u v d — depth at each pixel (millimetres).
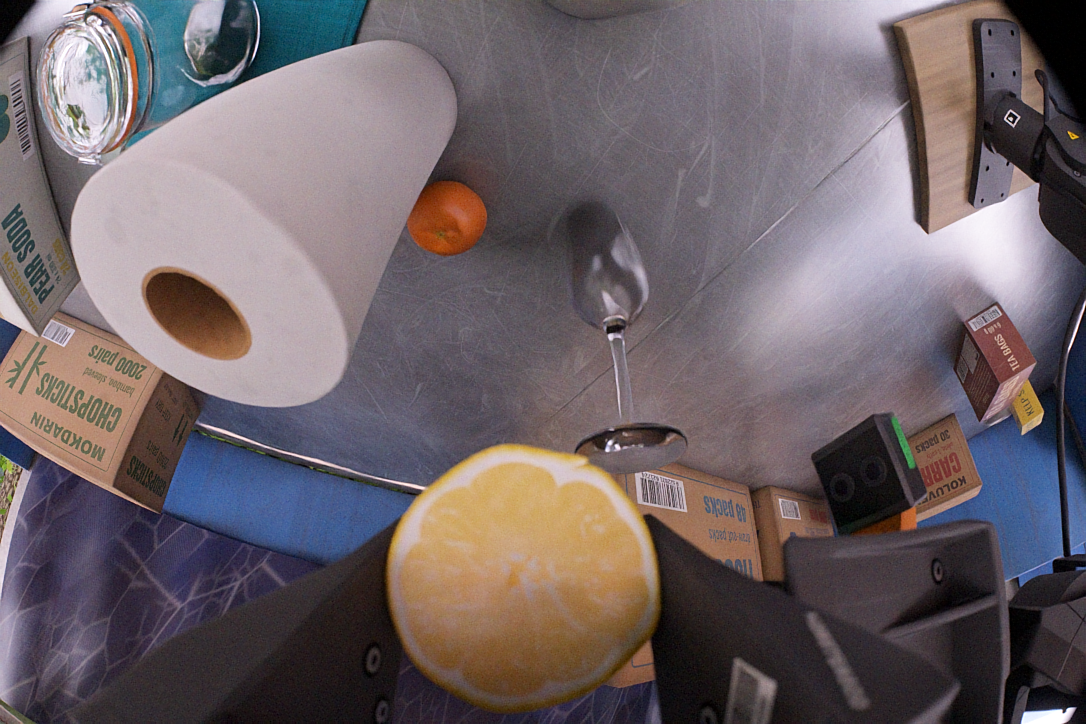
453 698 729
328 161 78
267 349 100
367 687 55
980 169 100
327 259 79
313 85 80
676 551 68
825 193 214
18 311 159
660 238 292
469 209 243
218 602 572
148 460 435
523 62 173
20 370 240
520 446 83
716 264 307
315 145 75
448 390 524
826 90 139
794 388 466
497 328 409
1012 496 392
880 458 97
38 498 358
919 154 140
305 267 74
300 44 141
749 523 768
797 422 552
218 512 688
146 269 65
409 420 609
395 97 115
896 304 291
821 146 180
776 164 207
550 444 660
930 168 138
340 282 87
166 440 496
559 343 426
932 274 237
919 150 136
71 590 351
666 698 60
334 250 82
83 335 352
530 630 66
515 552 73
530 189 263
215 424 694
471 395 532
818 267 282
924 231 200
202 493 684
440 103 162
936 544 50
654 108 193
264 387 120
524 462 81
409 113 125
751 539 744
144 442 415
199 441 730
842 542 54
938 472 490
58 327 315
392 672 67
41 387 271
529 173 250
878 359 381
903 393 442
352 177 88
